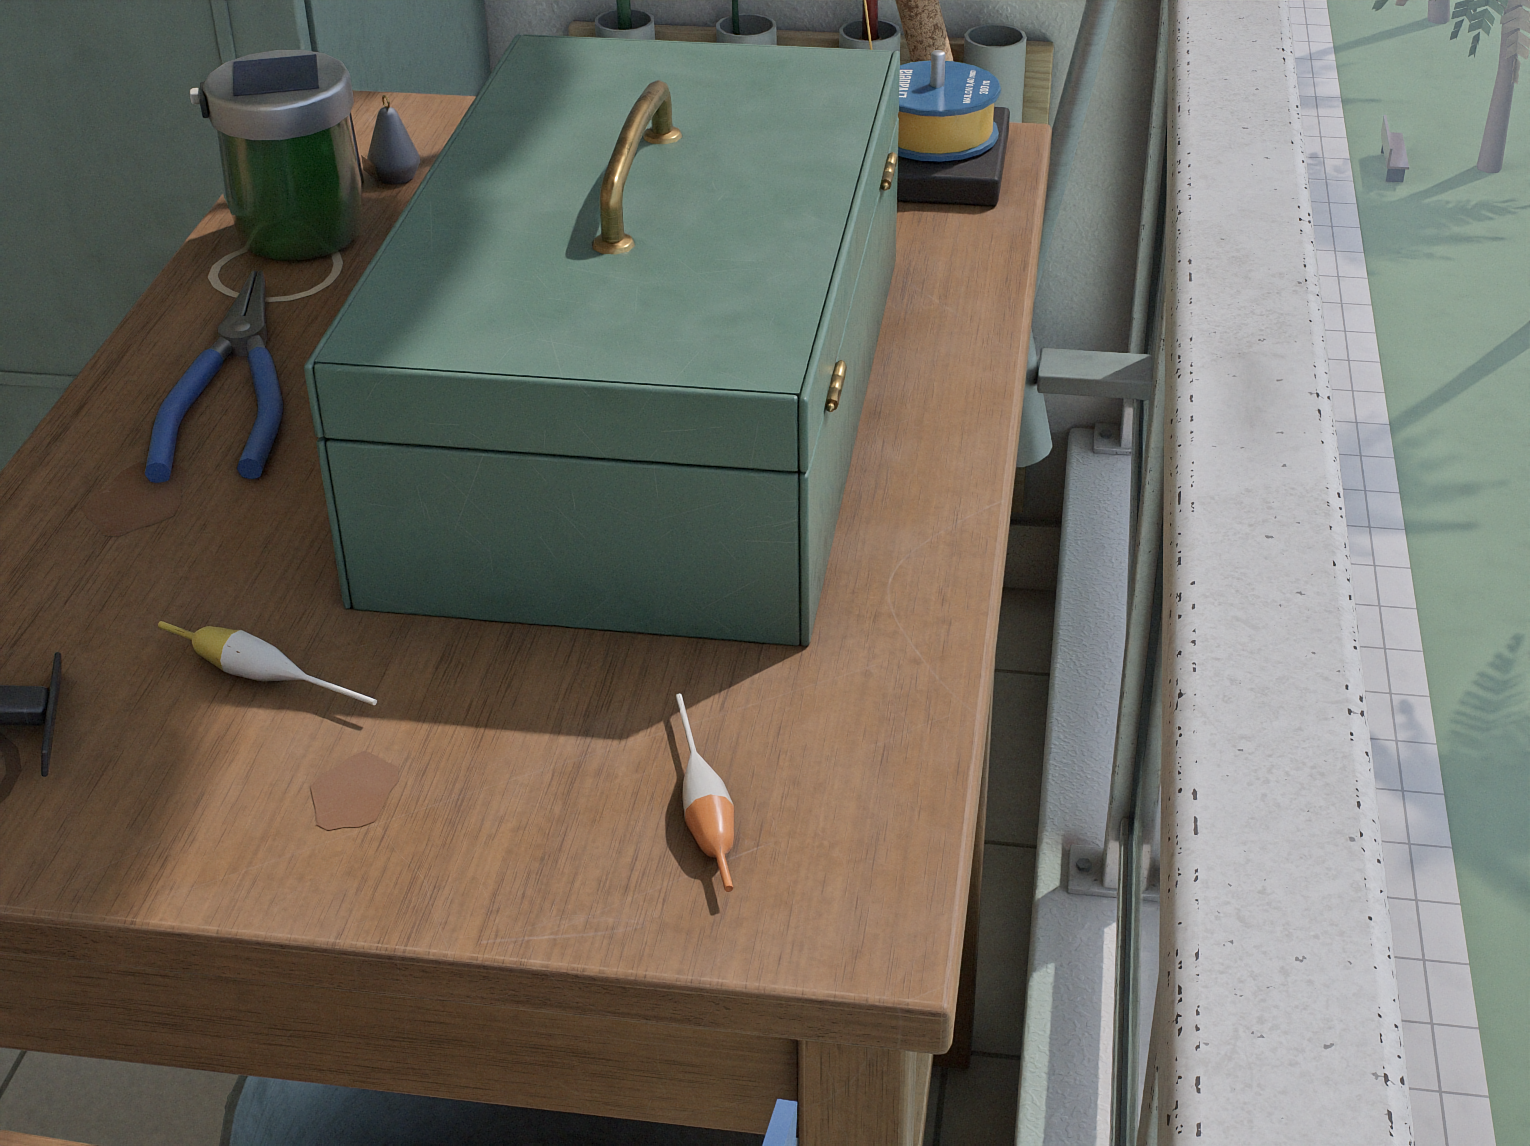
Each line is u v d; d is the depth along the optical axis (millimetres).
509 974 745
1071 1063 1477
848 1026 734
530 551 876
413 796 814
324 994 797
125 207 1639
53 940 772
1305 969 600
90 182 1630
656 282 889
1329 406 844
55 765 832
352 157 1154
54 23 1556
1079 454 2096
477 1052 803
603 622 892
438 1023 797
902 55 1922
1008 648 2173
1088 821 1673
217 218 1210
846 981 734
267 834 798
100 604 916
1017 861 1924
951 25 1916
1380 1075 569
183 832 800
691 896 768
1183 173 1012
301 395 1053
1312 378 857
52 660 885
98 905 770
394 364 839
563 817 803
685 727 830
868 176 973
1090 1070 1471
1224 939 610
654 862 783
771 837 793
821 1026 736
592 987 742
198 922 762
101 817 808
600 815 804
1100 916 1589
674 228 928
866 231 983
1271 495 791
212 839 797
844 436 957
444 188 964
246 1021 813
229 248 1180
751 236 921
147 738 844
